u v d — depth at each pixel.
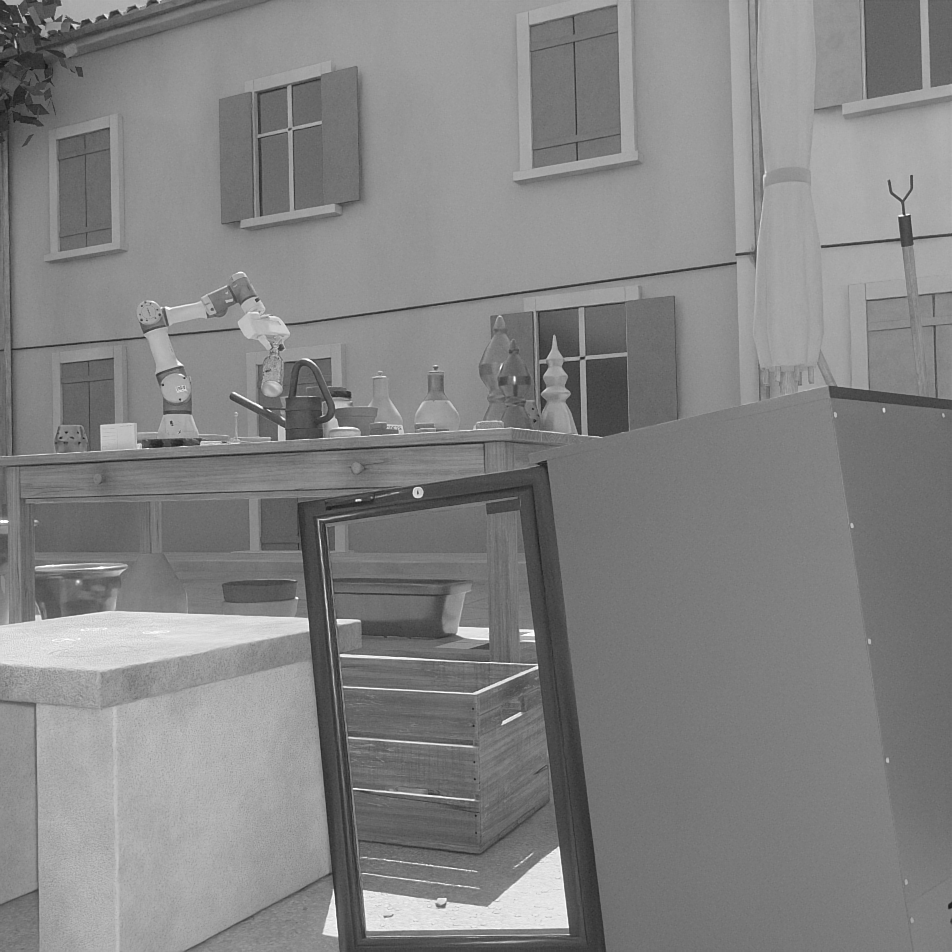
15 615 3.626
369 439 2.949
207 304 3.455
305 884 1.801
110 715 1.455
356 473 2.977
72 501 3.541
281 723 1.759
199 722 1.593
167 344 3.431
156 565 3.736
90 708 1.472
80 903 1.477
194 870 1.575
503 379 3.093
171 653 1.542
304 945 1.577
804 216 2.438
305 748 1.813
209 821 1.605
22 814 1.799
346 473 3.026
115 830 1.451
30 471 3.602
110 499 3.464
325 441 3.016
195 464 3.276
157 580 3.709
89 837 1.471
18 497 3.625
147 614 2.109
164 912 1.520
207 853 1.599
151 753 1.508
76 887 1.481
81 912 1.476
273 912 1.707
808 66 2.446
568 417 3.270
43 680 1.443
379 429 3.043
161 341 3.421
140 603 3.669
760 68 2.494
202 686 1.601
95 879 1.465
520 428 3.075
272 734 1.739
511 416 3.087
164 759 1.529
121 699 1.430
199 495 3.295
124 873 1.458
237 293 3.470
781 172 2.444
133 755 1.479
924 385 2.629
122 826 1.458
